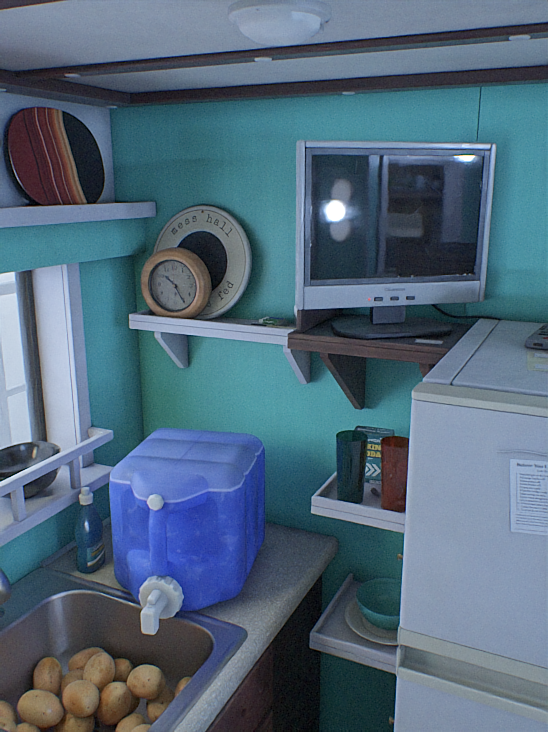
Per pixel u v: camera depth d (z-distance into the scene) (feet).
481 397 2.958
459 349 3.788
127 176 5.712
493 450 2.950
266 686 4.762
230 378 5.749
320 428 5.493
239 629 4.464
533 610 3.045
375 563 5.571
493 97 4.379
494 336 4.111
